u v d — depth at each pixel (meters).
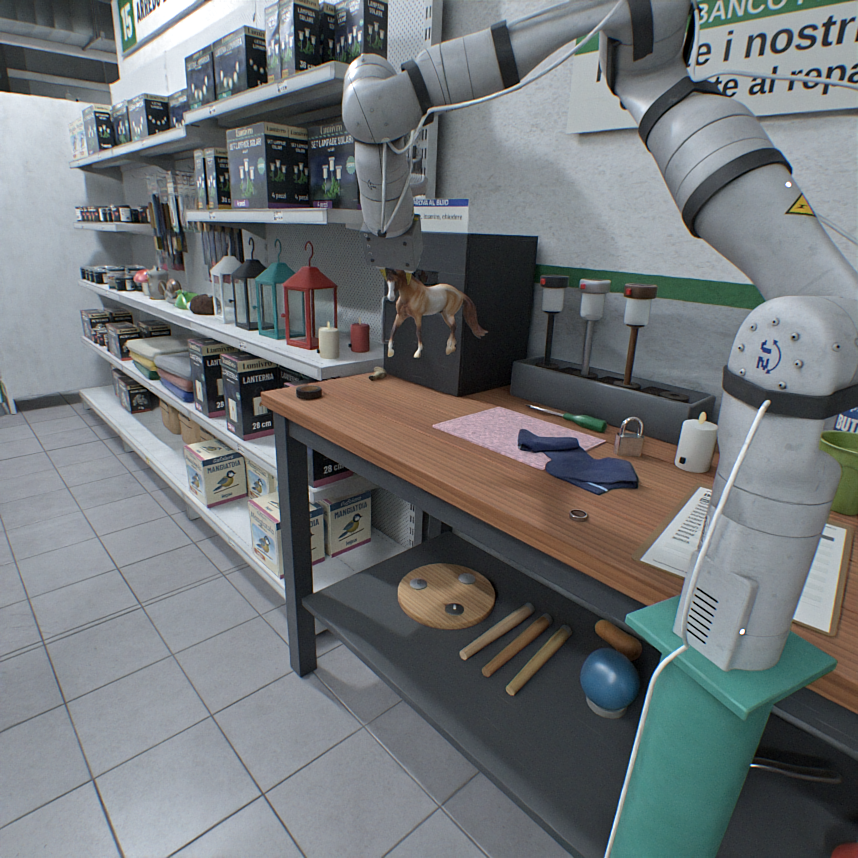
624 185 1.244
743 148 0.465
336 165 1.580
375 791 1.300
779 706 0.606
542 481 0.927
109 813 1.216
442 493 0.920
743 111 0.483
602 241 1.314
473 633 1.426
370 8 1.360
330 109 1.821
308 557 1.511
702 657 0.504
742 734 0.508
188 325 2.224
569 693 1.247
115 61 6.298
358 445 1.078
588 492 0.892
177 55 2.676
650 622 0.549
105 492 2.677
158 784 1.289
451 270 1.292
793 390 0.404
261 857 1.146
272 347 1.757
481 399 1.365
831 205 0.971
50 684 1.553
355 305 1.959
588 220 1.328
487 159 1.508
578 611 1.524
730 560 0.471
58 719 1.444
